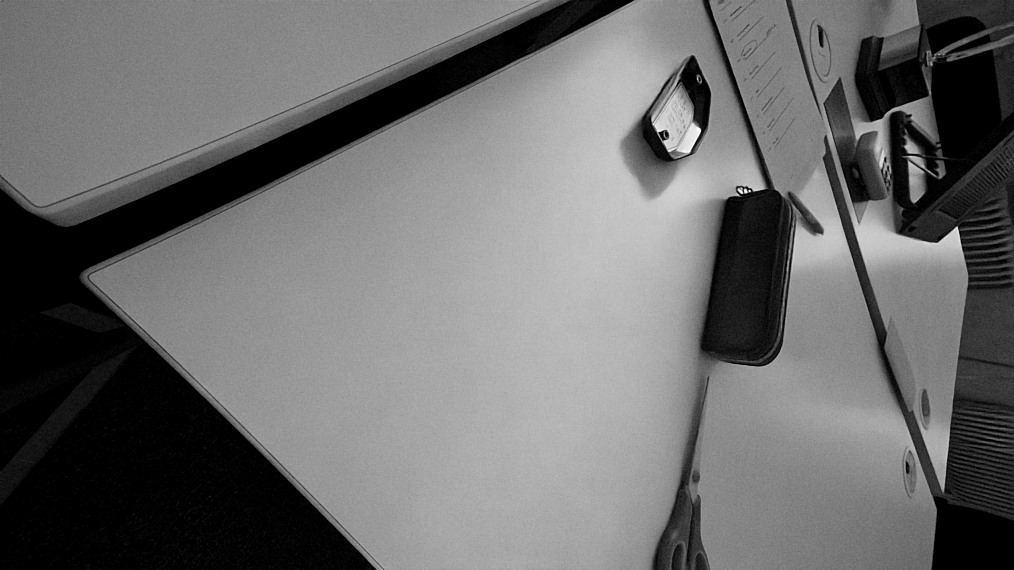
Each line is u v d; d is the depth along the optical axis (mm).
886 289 784
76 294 191
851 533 610
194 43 156
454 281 245
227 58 161
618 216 340
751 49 499
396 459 218
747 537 435
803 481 529
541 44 1299
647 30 381
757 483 457
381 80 205
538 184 289
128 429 688
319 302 199
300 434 191
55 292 174
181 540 721
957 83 1116
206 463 743
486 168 263
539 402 278
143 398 700
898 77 712
